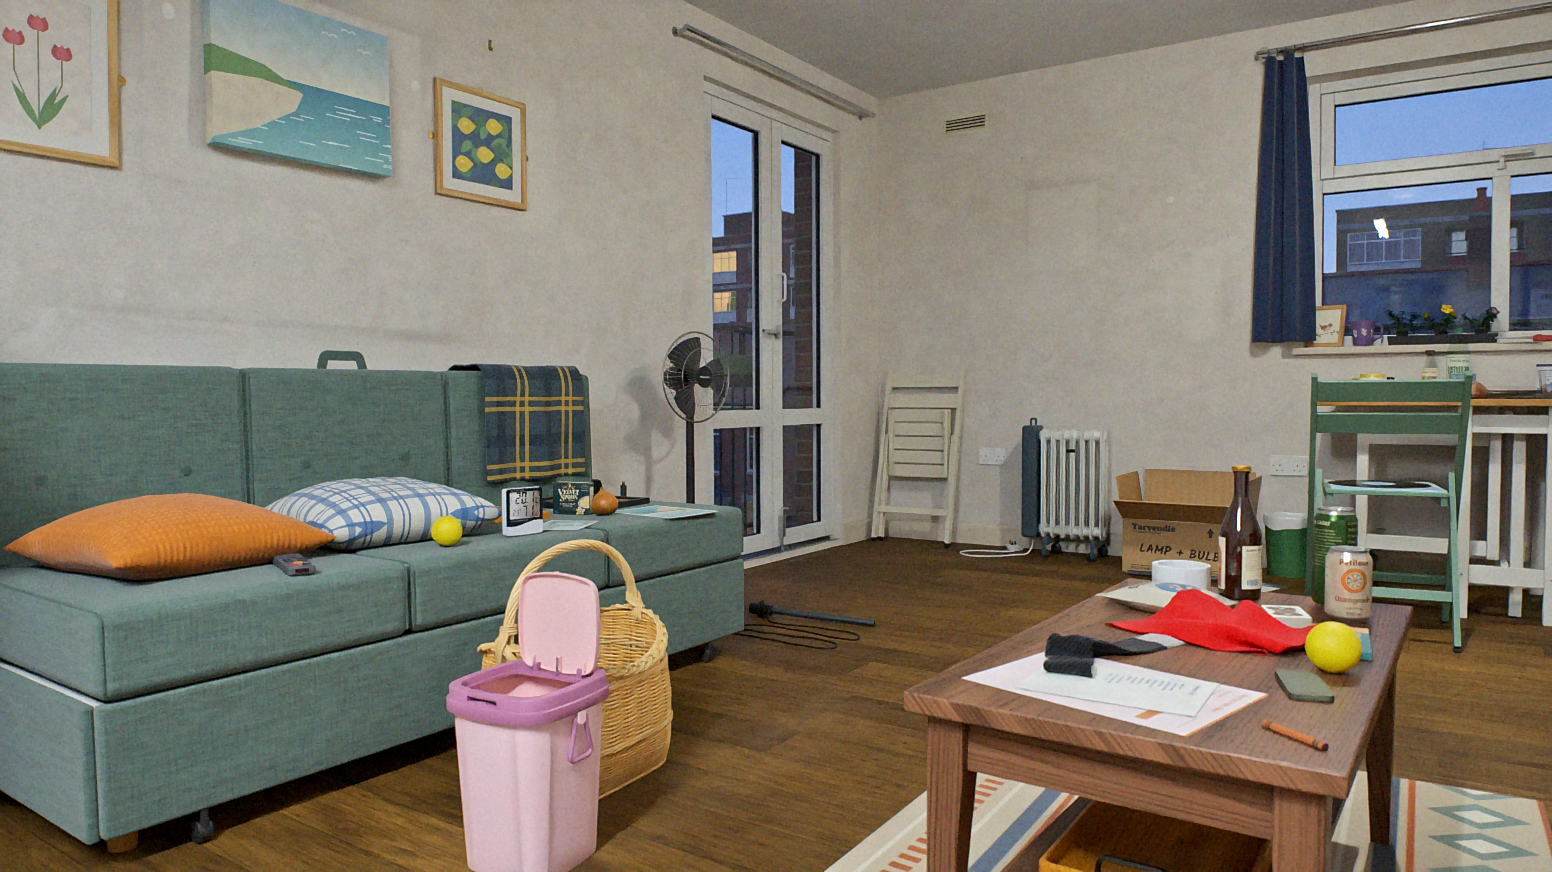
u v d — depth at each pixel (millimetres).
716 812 1810
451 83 3019
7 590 1743
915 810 1797
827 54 4583
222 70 2421
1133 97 4548
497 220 3199
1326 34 4095
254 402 2349
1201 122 4386
